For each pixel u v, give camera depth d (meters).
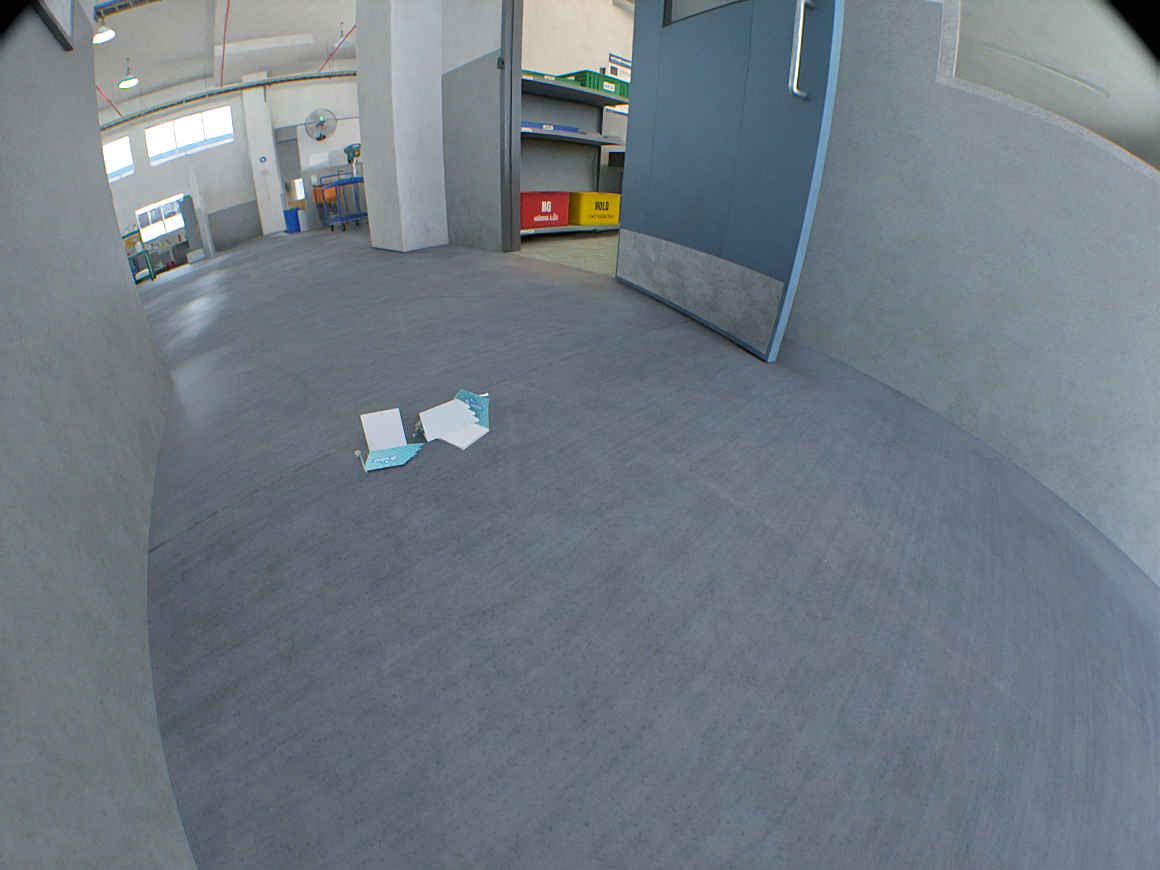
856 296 1.078
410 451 0.719
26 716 0.109
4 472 0.168
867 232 0.936
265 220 9.130
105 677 0.247
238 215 8.796
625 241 1.588
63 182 0.259
